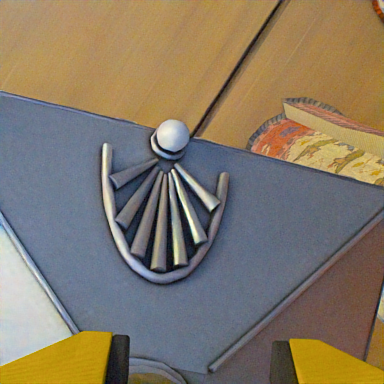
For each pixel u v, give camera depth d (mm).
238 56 527
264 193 151
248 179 152
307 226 151
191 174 150
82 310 136
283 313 144
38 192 142
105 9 520
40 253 138
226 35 525
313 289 147
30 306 137
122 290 139
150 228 142
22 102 148
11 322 138
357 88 533
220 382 138
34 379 104
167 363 135
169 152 150
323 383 103
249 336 139
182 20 522
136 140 150
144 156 149
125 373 111
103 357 111
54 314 135
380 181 360
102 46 523
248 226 148
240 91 531
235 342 139
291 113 517
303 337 148
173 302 140
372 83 533
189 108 532
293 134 489
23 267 137
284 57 528
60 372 106
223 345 139
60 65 525
